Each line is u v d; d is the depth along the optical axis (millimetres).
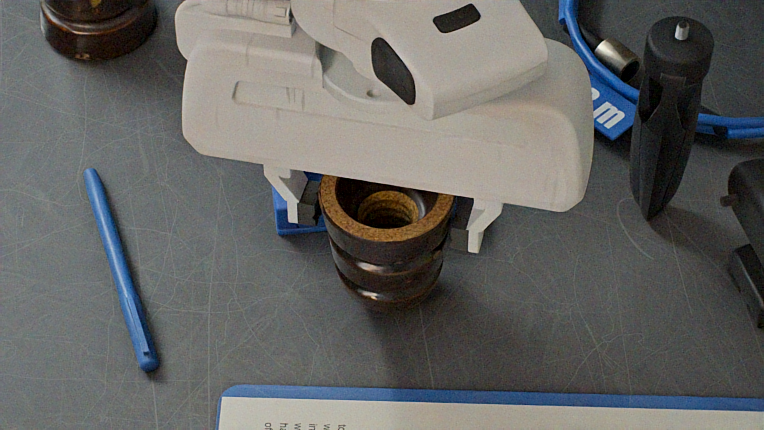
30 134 1069
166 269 1006
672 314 990
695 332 983
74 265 1008
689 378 964
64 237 1020
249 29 877
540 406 947
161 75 1100
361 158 898
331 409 945
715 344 978
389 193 957
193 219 1029
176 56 1110
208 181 1047
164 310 989
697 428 940
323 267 1008
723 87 1098
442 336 979
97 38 1094
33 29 1124
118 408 948
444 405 947
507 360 970
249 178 1049
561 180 875
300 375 962
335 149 898
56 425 941
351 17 800
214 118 903
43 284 999
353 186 950
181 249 1015
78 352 971
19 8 1135
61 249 1015
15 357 968
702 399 952
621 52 1088
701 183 1050
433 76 779
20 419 943
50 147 1062
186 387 957
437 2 800
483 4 803
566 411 945
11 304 990
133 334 967
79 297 994
